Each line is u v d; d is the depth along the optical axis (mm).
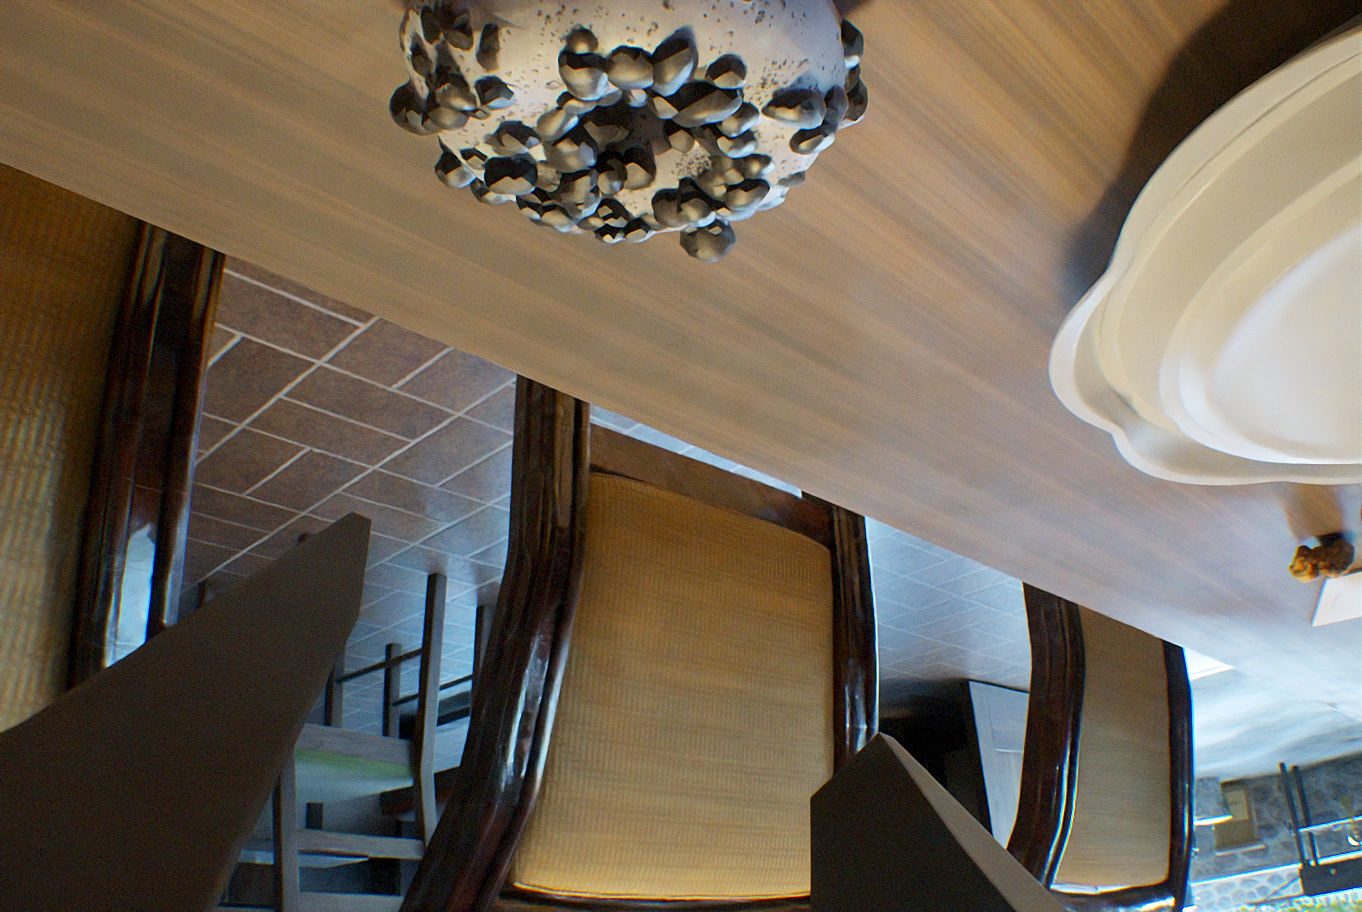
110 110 222
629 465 862
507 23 176
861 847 89
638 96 190
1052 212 275
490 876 707
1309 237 242
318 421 1894
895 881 83
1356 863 5873
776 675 912
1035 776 1092
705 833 832
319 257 273
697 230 225
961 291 305
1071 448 401
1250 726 5142
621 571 819
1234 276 261
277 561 65
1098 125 247
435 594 2538
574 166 204
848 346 328
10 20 197
